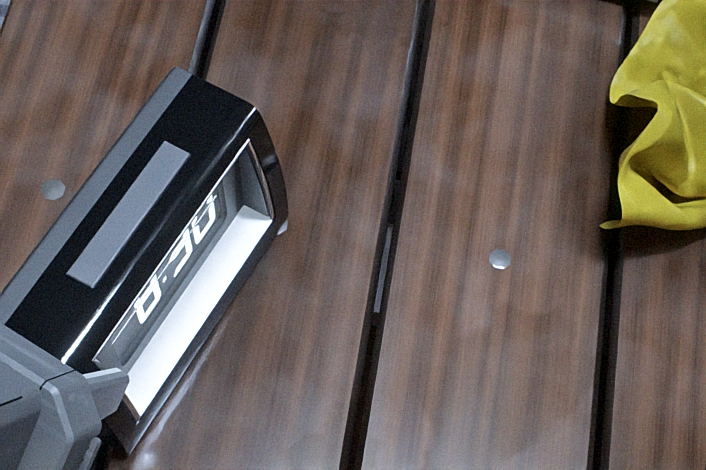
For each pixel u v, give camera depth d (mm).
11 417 421
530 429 603
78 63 678
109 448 591
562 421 606
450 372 613
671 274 643
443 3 708
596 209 657
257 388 605
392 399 606
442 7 707
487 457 596
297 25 696
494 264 640
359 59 689
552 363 618
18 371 441
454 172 662
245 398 602
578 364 619
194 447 591
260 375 608
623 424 608
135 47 684
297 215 646
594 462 619
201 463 588
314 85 680
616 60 698
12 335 461
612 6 714
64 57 679
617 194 675
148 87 674
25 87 669
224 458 589
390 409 604
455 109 678
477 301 631
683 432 608
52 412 440
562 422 606
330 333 619
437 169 662
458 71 689
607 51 700
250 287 627
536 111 681
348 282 631
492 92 684
